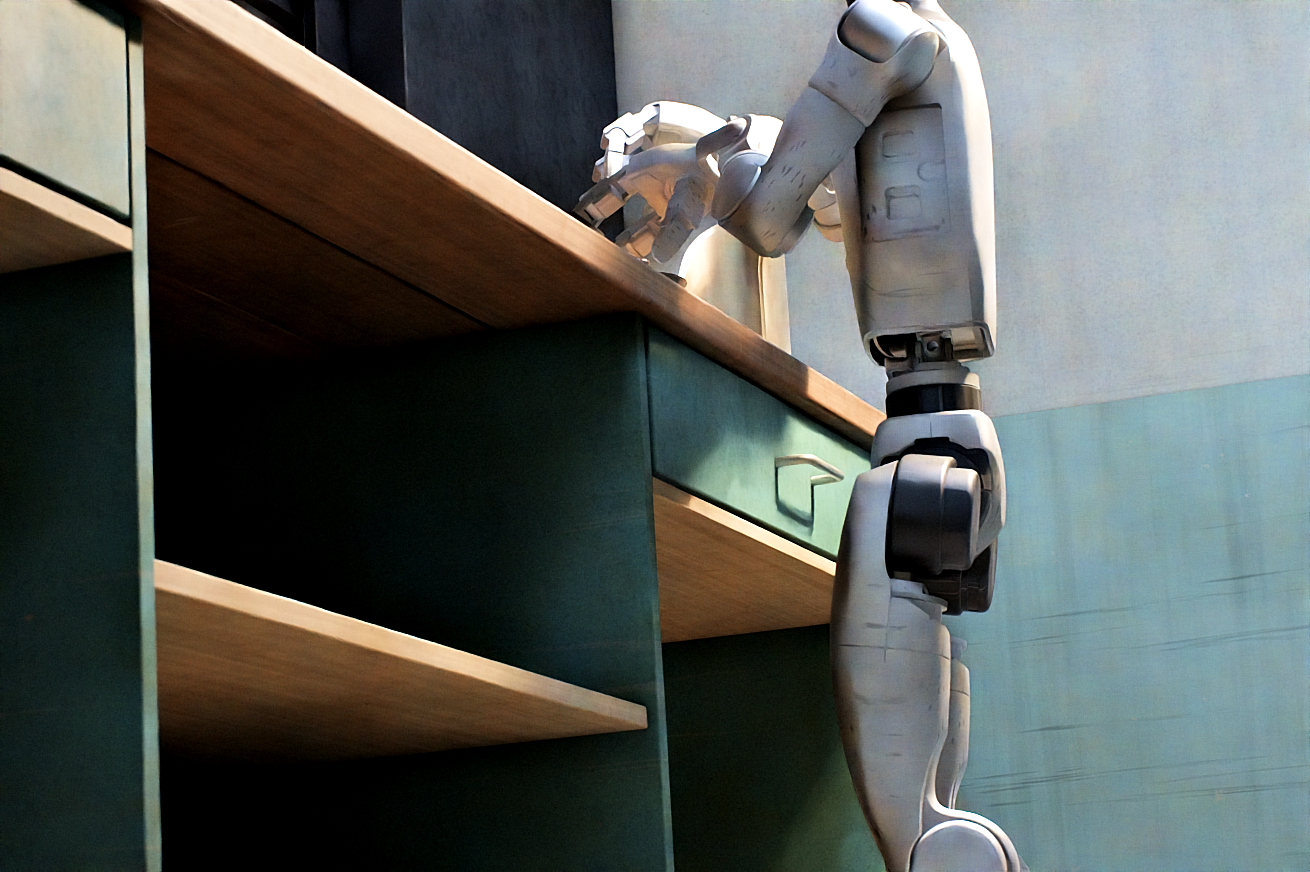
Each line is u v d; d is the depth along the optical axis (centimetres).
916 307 295.6
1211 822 428.8
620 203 317.3
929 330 295.7
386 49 414.3
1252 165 443.6
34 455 213.6
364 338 303.6
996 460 293.9
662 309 300.5
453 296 291.1
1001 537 446.8
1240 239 442.3
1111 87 453.3
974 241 294.2
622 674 292.9
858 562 282.3
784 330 370.2
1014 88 458.6
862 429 353.9
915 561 283.9
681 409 306.5
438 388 305.2
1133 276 447.0
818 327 463.0
